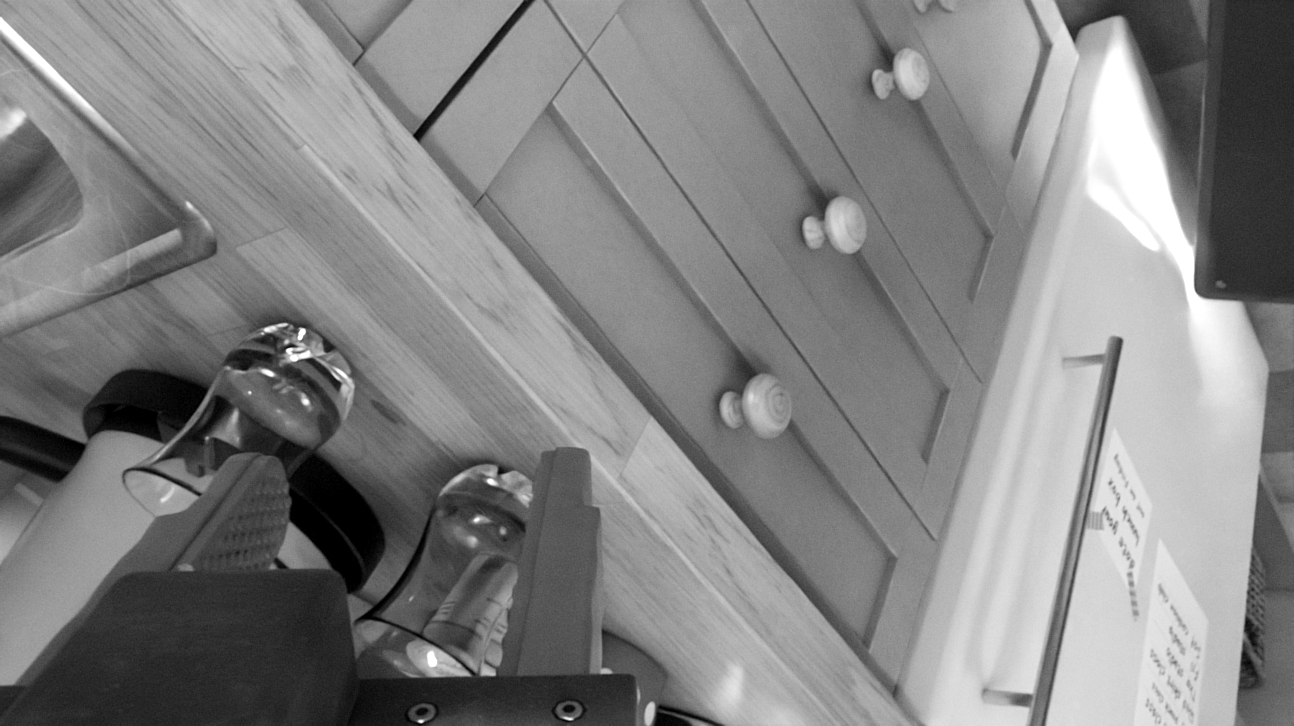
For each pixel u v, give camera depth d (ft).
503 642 0.623
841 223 2.100
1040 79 3.227
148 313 1.702
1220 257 3.464
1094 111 3.384
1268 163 3.159
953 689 2.281
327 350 1.554
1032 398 2.741
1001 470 2.597
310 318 1.503
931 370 2.535
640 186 1.828
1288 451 5.071
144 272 1.570
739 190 2.078
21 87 1.337
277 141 1.222
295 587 0.474
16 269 1.757
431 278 1.321
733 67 2.107
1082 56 3.629
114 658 0.428
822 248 2.271
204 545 0.724
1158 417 3.429
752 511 1.991
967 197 2.786
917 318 2.484
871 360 2.363
